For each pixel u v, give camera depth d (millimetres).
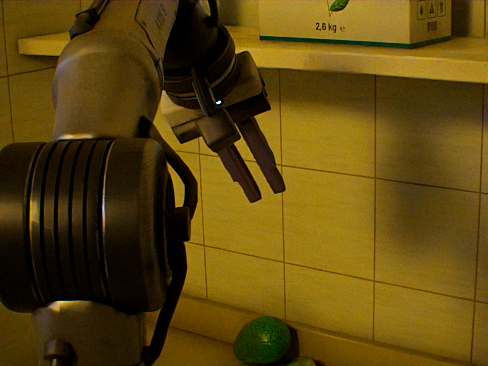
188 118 684
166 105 679
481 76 797
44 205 335
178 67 636
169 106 677
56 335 349
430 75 826
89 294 344
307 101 1177
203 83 635
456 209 1090
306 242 1234
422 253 1133
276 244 1265
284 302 1283
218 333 1344
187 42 622
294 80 1181
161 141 397
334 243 1208
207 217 1328
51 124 1230
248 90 674
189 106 665
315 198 1208
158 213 349
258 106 688
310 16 953
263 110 692
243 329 1233
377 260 1174
